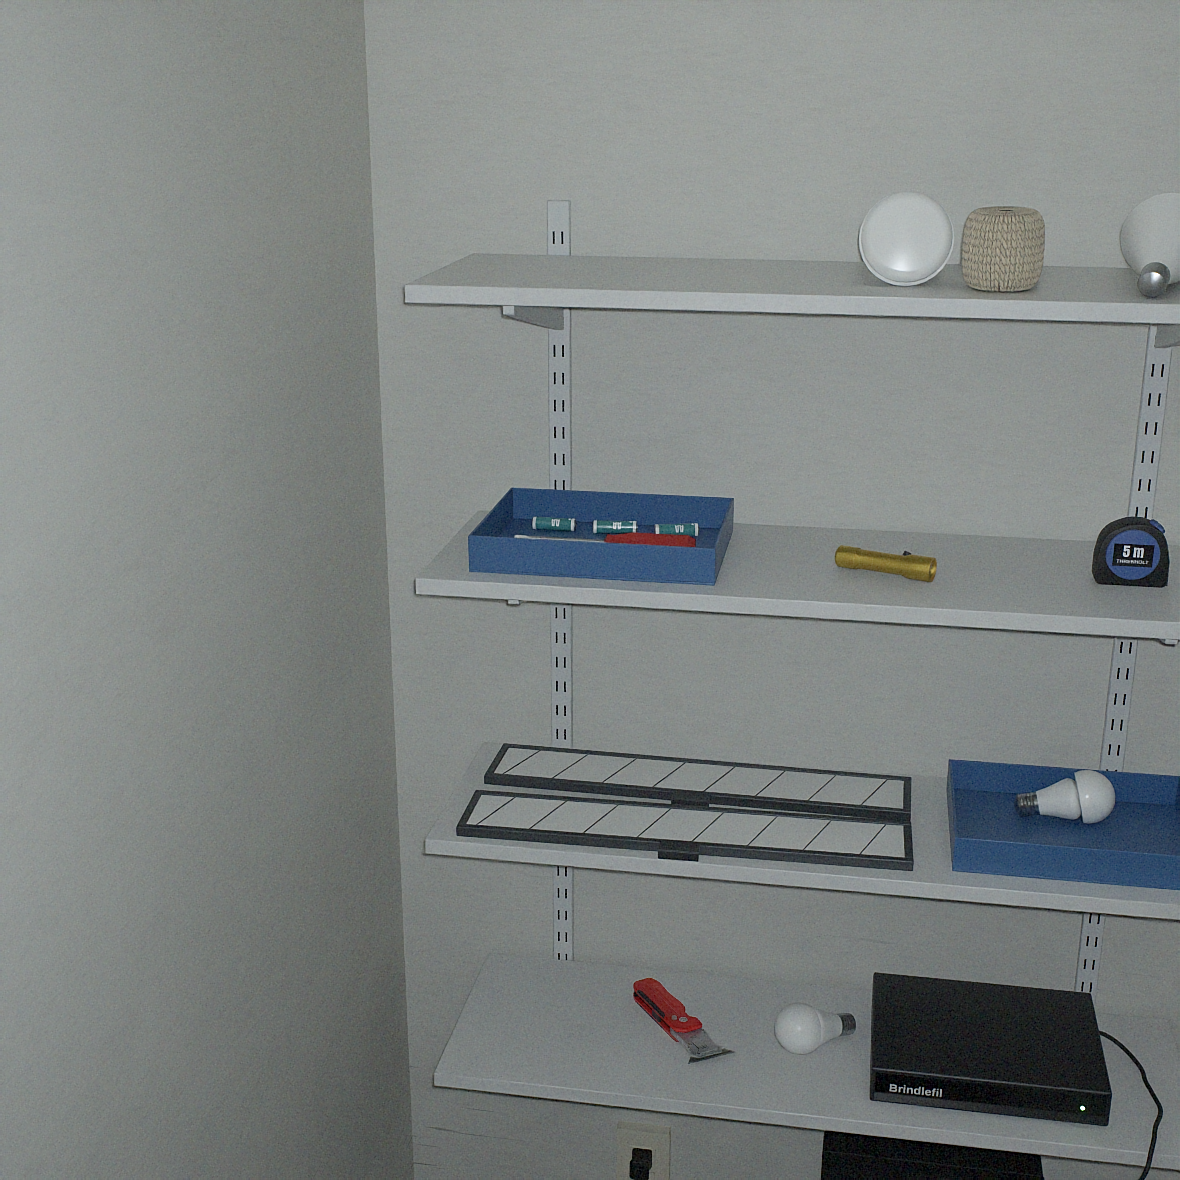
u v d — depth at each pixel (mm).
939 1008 1872
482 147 1769
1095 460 1755
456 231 1804
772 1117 1770
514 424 1864
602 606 1916
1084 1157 1715
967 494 1793
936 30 1646
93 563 1205
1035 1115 1742
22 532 1101
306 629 1677
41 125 1094
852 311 1477
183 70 1309
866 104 1681
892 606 1560
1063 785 1758
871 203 1712
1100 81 1633
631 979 2021
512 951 2092
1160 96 1627
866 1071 1837
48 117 1103
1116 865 1634
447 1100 2187
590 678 1948
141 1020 1333
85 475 1185
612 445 1850
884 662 1873
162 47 1269
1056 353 1727
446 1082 1836
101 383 1201
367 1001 1970
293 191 1568
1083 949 1930
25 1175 1155
